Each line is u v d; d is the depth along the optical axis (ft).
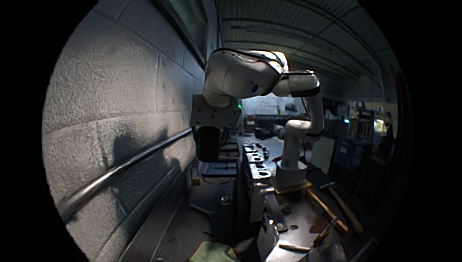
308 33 7.157
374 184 1.517
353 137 3.748
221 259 0.519
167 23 0.802
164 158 1.135
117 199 0.435
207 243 0.726
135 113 0.702
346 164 3.825
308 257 0.203
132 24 0.367
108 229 0.247
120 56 0.416
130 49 0.482
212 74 0.676
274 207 1.107
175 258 0.511
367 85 9.090
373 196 1.389
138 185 0.681
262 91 0.738
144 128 0.820
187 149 1.843
